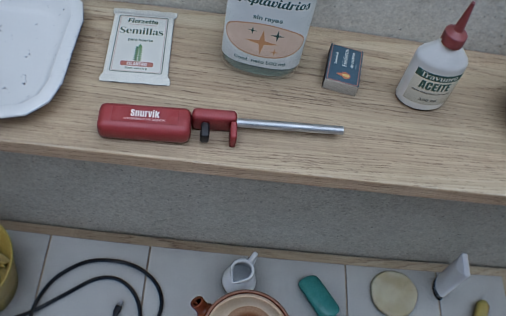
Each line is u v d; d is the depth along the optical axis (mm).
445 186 517
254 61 539
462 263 1003
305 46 595
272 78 562
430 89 536
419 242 1076
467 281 1127
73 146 485
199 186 928
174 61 557
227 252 1094
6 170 914
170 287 1035
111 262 1046
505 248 1089
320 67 580
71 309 984
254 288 1058
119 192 958
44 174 919
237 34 516
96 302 998
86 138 491
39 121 494
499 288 1127
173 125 486
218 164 496
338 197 939
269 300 920
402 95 559
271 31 503
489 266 1167
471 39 622
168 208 999
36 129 489
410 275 1118
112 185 939
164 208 999
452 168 530
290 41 514
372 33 624
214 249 1094
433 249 1101
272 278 1074
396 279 1097
